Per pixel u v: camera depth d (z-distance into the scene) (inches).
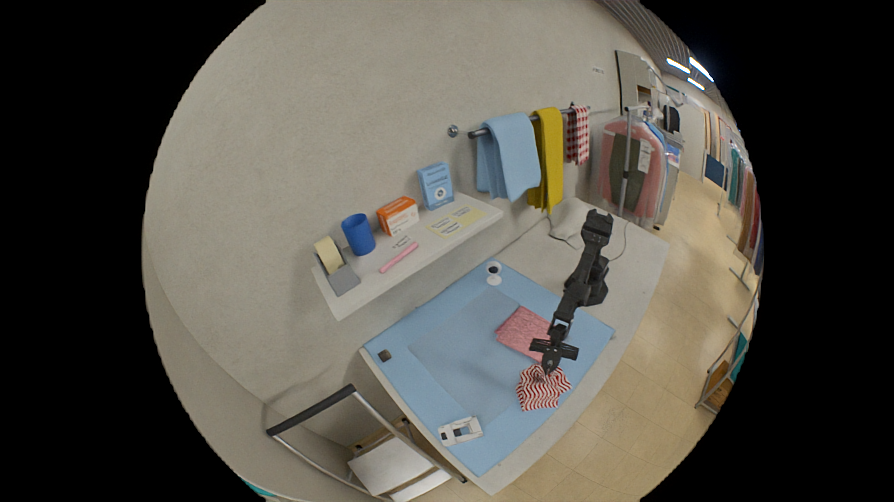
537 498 34.98
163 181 9.31
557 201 49.26
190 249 16.30
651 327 66.05
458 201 36.17
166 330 9.80
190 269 16.77
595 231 29.64
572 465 40.74
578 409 26.70
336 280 24.08
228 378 22.64
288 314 29.32
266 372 28.94
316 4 13.03
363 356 38.56
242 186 19.73
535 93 41.56
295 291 29.05
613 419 47.59
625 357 61.56
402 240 30.88
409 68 26.12
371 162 29.36
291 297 28.90
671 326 62.92
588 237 29.18
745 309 41.65
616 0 25.74
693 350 51.13
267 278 25.69
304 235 27.40
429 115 31.27
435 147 34.17
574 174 63.39
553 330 26.03
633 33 62.60
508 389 31.55
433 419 29.40
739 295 51.25
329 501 18.67
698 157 130.65
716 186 133.90
